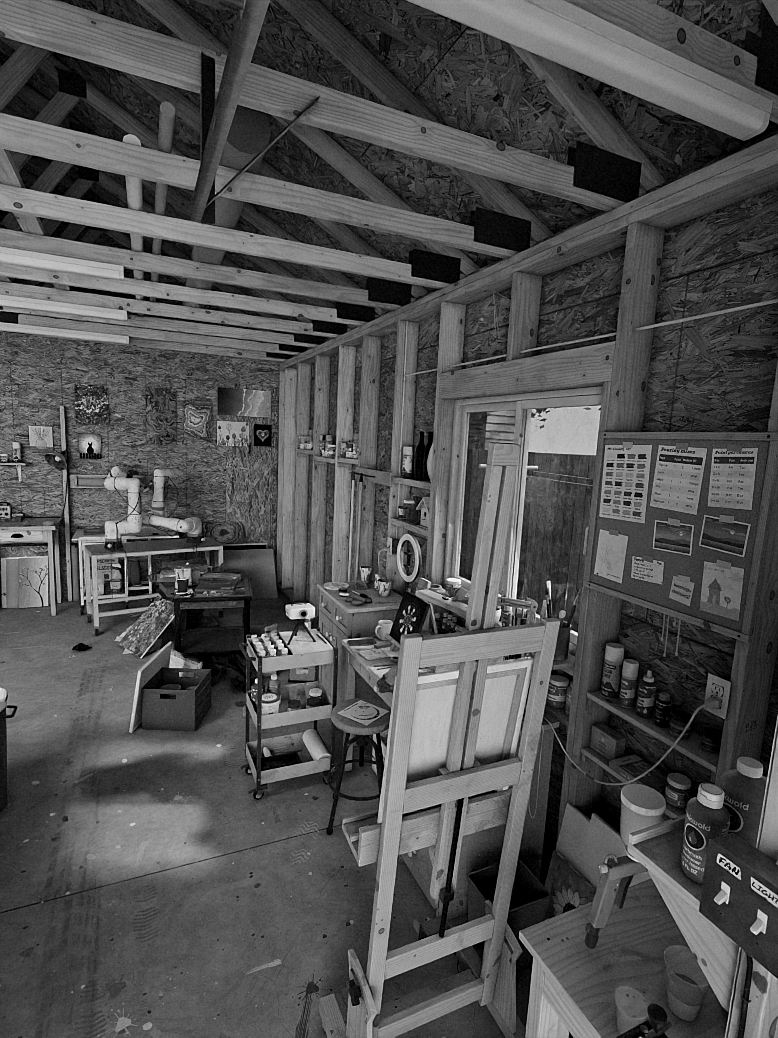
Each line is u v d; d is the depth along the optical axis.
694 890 0.808
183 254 5.196
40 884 2.251
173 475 5.680
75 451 5.791
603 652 2.133
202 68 1.357
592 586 2.062
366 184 2.784
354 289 3.457
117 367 5.828
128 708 3.706
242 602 4.455
